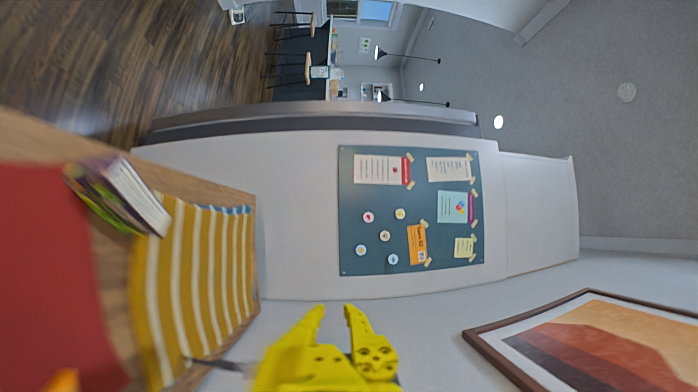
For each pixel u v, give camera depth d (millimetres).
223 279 378
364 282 768
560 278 690
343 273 757
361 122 854
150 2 588
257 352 388
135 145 738
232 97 1765
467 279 807
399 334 495
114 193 109
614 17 660
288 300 733
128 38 547
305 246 760
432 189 823
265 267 737
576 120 1202
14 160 50
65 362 65
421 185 820
